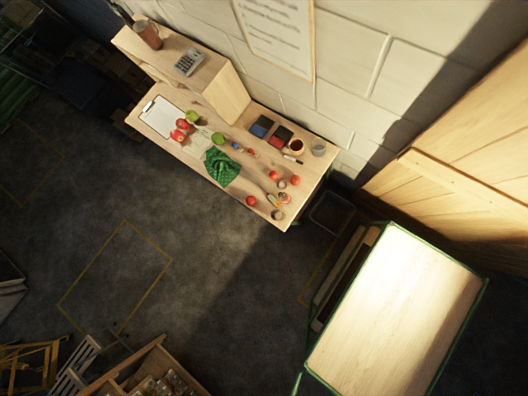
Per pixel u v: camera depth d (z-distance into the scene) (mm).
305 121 1062
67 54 2309
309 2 452
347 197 1919
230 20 683
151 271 1979
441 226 1115
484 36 336
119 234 2098
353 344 891
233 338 1774
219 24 740
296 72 710
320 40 539
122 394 1296
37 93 2597
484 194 605
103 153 2329
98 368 1847
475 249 1126
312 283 1796
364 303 920
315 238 1873
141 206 2136
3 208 2324
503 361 1535
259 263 1882
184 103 1233
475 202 672
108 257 2059
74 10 1857
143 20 870
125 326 1898
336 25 474
